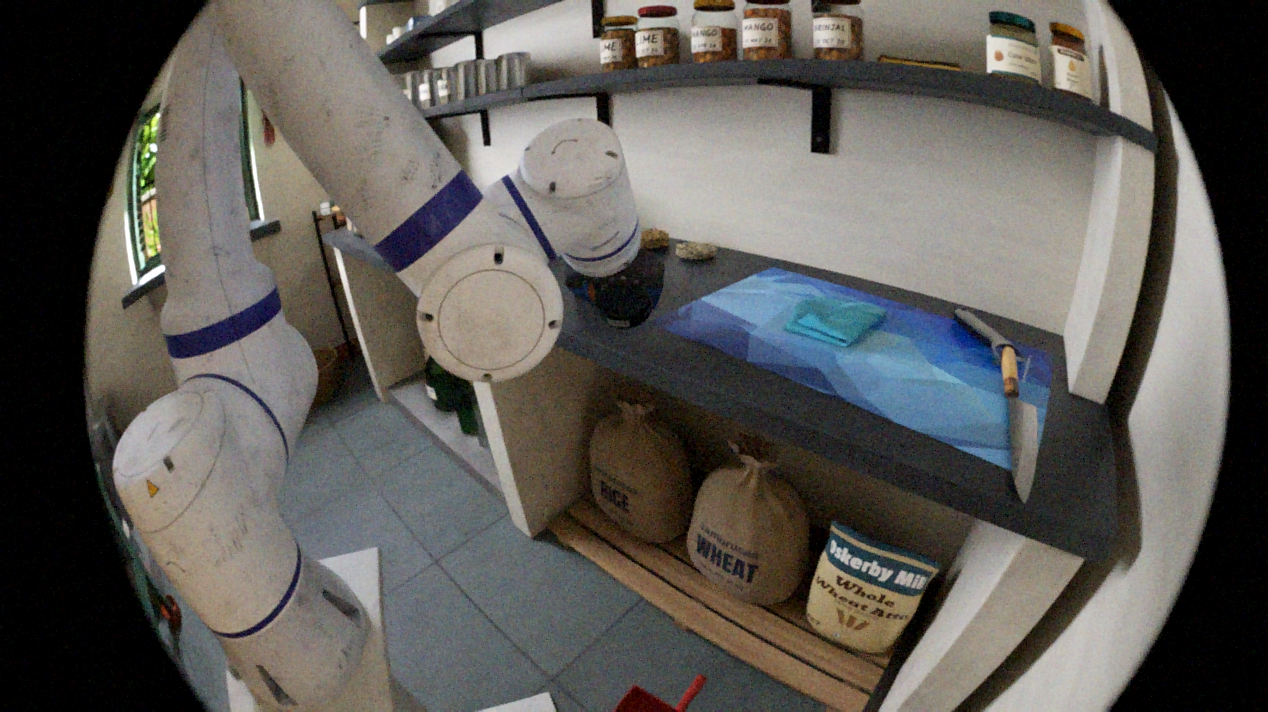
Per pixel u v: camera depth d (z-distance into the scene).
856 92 0.824
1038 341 0.708
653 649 1.116
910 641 1.050
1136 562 0.306
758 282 0.960
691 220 1.219
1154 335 0.449
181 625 0.857
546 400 1.348
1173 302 0.377
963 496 0.445
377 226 0.280
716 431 1.465
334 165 0.249
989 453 0.475
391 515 1.522
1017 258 0.746
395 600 1.213
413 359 2.223
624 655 1.102
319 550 1.344
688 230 1.238
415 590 1.253
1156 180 0.439
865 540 0.931
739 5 0.884
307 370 0.491
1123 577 0.325
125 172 1.039
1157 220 0.453
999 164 0.702
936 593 1.095
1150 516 0.315
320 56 0.213
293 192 2.044
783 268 1.036
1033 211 0.691
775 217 1.063
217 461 0.261
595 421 1.539
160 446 0.223
